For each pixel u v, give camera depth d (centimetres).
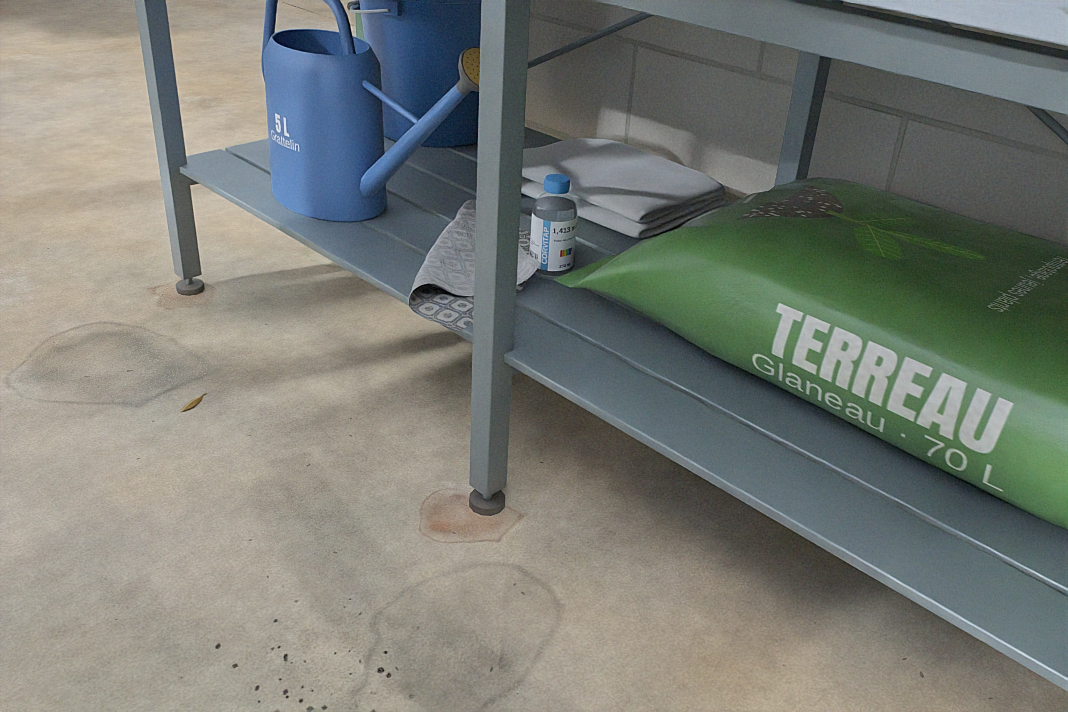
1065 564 87.2
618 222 143.8
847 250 104.9
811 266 102.3
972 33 65.4
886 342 94.2
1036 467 86.1
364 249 136.4
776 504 92.4
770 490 94.2
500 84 96.8
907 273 100.7
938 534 89.8
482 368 114.6
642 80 173.7
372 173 138.5
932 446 93.3
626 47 173.9
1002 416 87.5
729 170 166.7
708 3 77.5
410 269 131.7
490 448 119.3
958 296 96.8
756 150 161.5
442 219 146.8
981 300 96.3
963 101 135.1
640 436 101.7
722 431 102.4
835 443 101.5
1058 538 90.2
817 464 98.3
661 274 112.1
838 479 96.3
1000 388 87.8
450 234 139.0
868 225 111.4
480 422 118.5
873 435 103.2
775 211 114.3
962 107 135.4
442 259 131.4
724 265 106.1
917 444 94.6
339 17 133.4
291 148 141.0
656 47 169.2
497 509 124.7
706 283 107.3
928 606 82.8
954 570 85.8
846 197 119.2
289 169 143.2
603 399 106.5
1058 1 55.4
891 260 103.2
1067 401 84.8
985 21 58.5
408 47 164.0
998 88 63.9
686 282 109.5
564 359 113.4
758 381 111.4
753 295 103.3
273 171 147.8
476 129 175.3
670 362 114.0
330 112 135.8
